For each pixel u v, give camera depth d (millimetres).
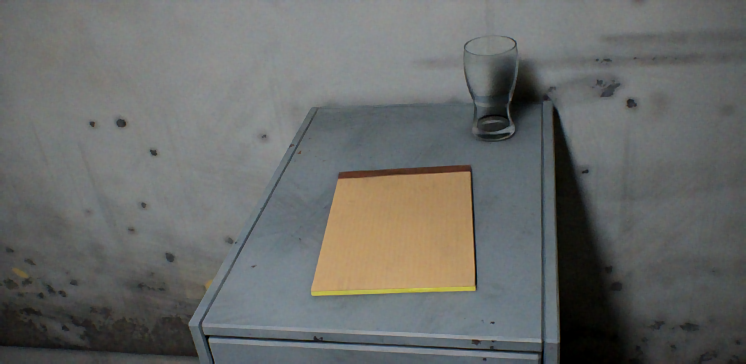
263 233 1107
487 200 1107
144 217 1733
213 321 951
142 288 1858
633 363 1670
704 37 1266
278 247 1072
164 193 1683
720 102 1319
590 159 1428
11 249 1878
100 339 1992
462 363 891
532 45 1333
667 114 1350
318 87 1463
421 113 1378
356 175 1200
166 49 1487
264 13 1404
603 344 1659
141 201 1709
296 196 1184
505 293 926
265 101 1504
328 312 938
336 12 1374
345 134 1345
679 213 1451
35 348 2060
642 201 1453
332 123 1389
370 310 931
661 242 1493
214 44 1459
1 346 2086
